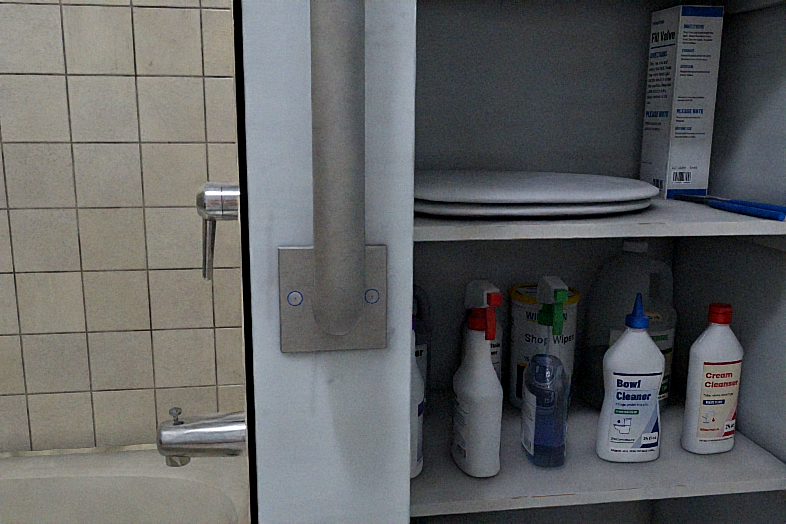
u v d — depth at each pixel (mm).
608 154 1384
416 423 1060
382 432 552
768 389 1169
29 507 1259
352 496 559
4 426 1313
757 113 1181
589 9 1325
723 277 1282
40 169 1236
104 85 1224
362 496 560
